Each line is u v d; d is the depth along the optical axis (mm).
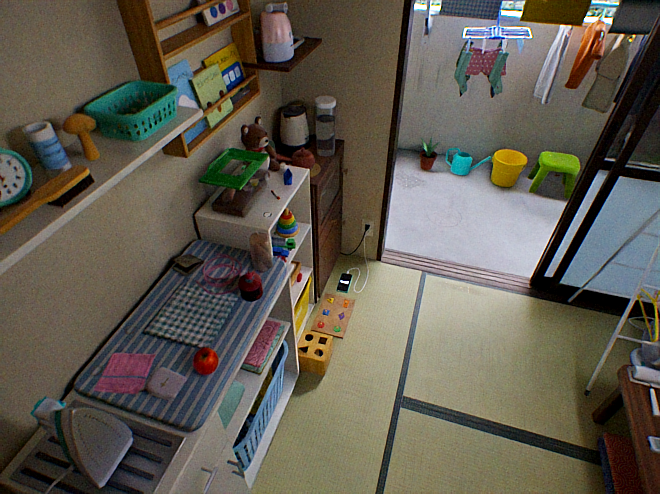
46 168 822
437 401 1867
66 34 880
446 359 2030
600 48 2385
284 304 1574
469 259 2563
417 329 2165
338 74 1864
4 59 772
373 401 1866
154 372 1084
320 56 1835
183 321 1197
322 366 1905
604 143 1775
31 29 808
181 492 952
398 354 2051
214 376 1076
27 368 958
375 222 2362
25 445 970
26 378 961
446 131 3390
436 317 2224
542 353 2058
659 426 1434
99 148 928
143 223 1241
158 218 1305
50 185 755
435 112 3315
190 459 962
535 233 2753
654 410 1459
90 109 939
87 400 1054
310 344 1942
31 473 914
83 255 1047
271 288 1307
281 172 1671
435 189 3138
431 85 3187
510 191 3121
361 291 2362
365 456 1689
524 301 2310
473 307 2277
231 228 1448
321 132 1838
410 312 2249
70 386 1096
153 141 953
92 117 933
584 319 2217
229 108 1449
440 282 2415
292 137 1911
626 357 2042
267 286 1313
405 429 1772
